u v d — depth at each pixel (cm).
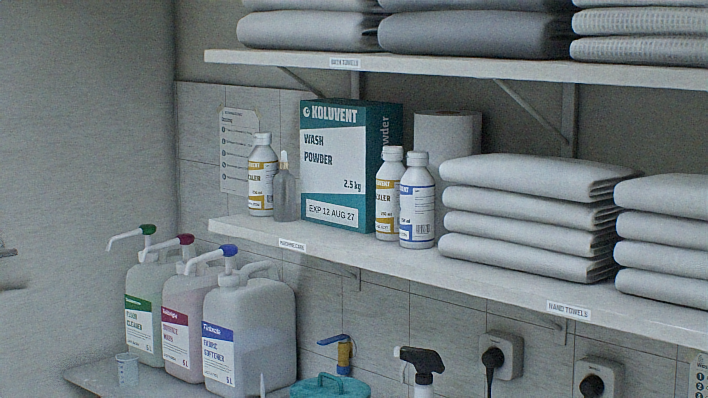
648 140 171.0
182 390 235.4
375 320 221.3
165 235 267.0
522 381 195.1
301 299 237.8
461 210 173.7
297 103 230.0
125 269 259.6
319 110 199.2
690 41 135.6
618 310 144.3
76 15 240.9
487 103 193.9
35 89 235.9
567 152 180.9
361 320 224.4
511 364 191.8
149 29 255.6
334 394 199.7
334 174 198.2
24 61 233.1
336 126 196.1
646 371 175.7
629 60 142.6
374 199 194.3
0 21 227.8
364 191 192.6
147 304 247.2
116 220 255.9
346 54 177.2
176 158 265.8
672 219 145.3
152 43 256.8
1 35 228.4
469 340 203.2
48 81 238.0
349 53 181.4
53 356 248.1
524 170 160.8
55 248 244.8
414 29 169.0
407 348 196.3
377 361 222.5
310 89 206.7
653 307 145.7
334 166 197.9
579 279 157.1
